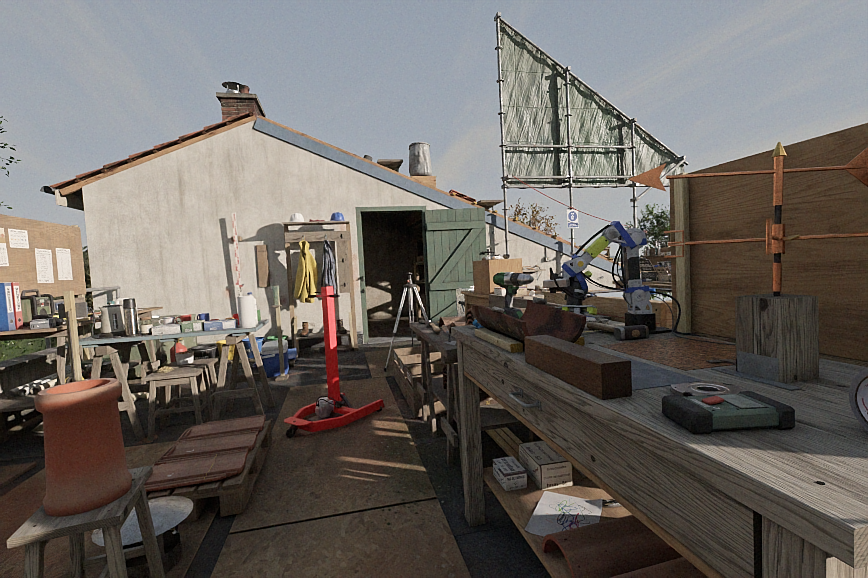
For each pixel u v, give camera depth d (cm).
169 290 586.9
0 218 330.3
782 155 87.1
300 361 539.0
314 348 626.0
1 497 225.8
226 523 193.2
